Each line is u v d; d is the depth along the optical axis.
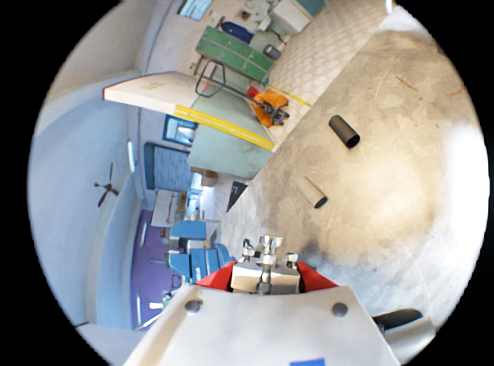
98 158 1.521
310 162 0.168
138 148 3.156
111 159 2.079
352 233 0.105
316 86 1.208
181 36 1.387
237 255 0.289
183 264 0.256
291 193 0.188
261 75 2.359
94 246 1.360
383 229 0.080
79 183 1.016
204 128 1.164
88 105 0.771
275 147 1.576
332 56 0.986
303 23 1.335
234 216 0.338
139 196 4.772
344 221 0.116
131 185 3.796
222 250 0.331
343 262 0.104
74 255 0.701
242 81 2.716
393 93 0.072
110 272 1.860
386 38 0.052
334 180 0.134
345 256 0.104
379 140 0.092
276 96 1.501
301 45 1.516
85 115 0.794
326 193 0.140
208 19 1.246
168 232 5.630
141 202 4.821
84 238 1.092
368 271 0.080
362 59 0.095
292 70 1.653
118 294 1.917
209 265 0.303
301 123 0.192
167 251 5.123
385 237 0.077
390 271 0.063
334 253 0.116
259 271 0.072
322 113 0.158
